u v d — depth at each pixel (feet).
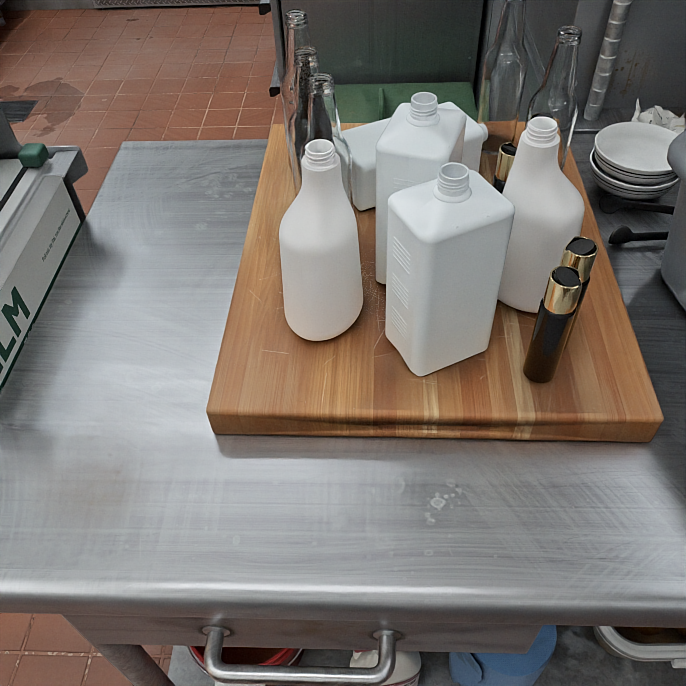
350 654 3.783
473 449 2.093
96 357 2.421
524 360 2.156
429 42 5.649
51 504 2.018
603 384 2.077
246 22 11.830
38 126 9.584
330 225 1.951
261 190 2.862
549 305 1.847
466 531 1.907
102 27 11.932
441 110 2.087
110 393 2.304
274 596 1.813
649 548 1.852
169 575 1.852
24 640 4.675
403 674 3.294
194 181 3.171
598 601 1.769
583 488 1.986
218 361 2.206
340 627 2.054
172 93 10.128
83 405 2.273
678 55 3.260
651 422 1.992
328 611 1.822
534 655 3.150
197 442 2.151
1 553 1.915
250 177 3.176
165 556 1.890
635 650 3.281
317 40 5.669
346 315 2.176
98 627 2.134
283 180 2.907
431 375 2.128
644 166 2.914
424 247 1.712
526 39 4.085
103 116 9.721
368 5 5.437
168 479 2.061
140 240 2.878
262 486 2.032
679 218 2.346
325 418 2.059
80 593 1.842
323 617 1.857
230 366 2.186
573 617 1.791
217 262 2.759
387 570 1.837
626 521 1.909
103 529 1.954
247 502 1.997
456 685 3.652
